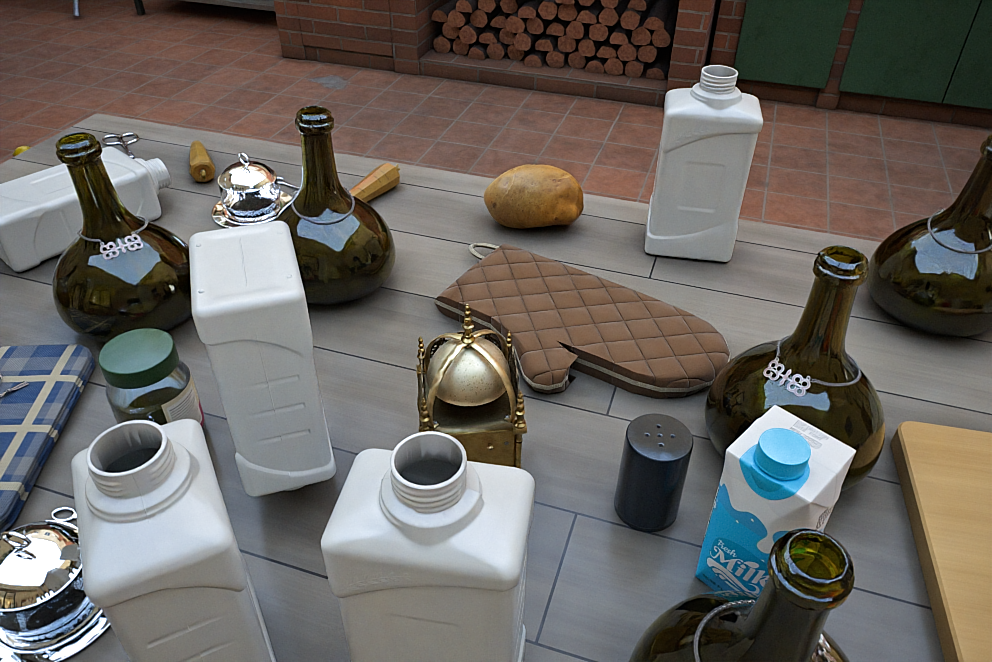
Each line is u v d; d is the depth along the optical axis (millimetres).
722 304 815
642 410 687
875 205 2523
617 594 541
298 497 606
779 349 593
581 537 579
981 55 2848
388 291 827
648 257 886
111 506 362
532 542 575
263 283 479
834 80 3080
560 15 3181
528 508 386
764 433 459
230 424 517
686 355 712
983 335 778
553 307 766
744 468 463
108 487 359
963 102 2959
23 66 3448
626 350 714
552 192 887
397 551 361
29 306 799
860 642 515
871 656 507
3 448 619
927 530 564
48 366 697
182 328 773
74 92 3214
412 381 715
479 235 920
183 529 365
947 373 731
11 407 655
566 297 781
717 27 3102
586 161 2755
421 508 358
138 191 905
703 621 424
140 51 3620
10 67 3436
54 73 3384
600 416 681
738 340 767
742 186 815
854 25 2942
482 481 386
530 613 529
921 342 768
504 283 799
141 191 908
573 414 683
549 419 677
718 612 427
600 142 2882
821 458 463
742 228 939
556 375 687
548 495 610
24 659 497
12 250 826
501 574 355
